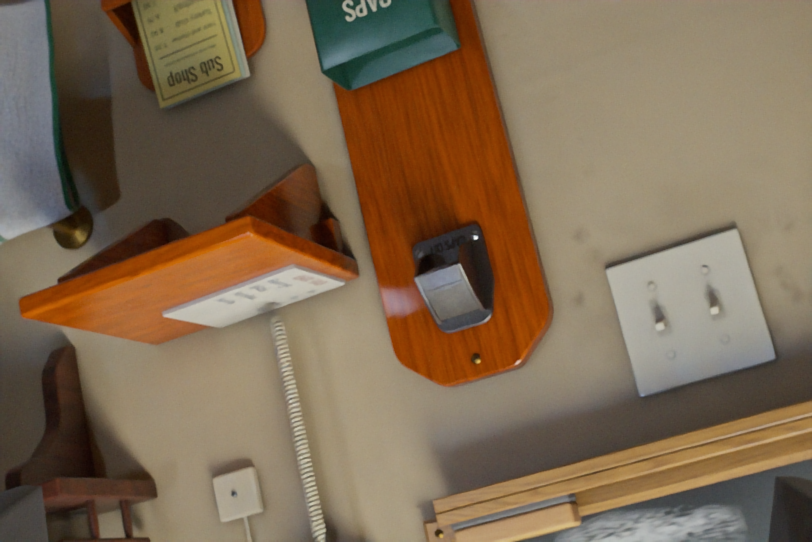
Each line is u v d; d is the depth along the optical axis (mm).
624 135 1155
